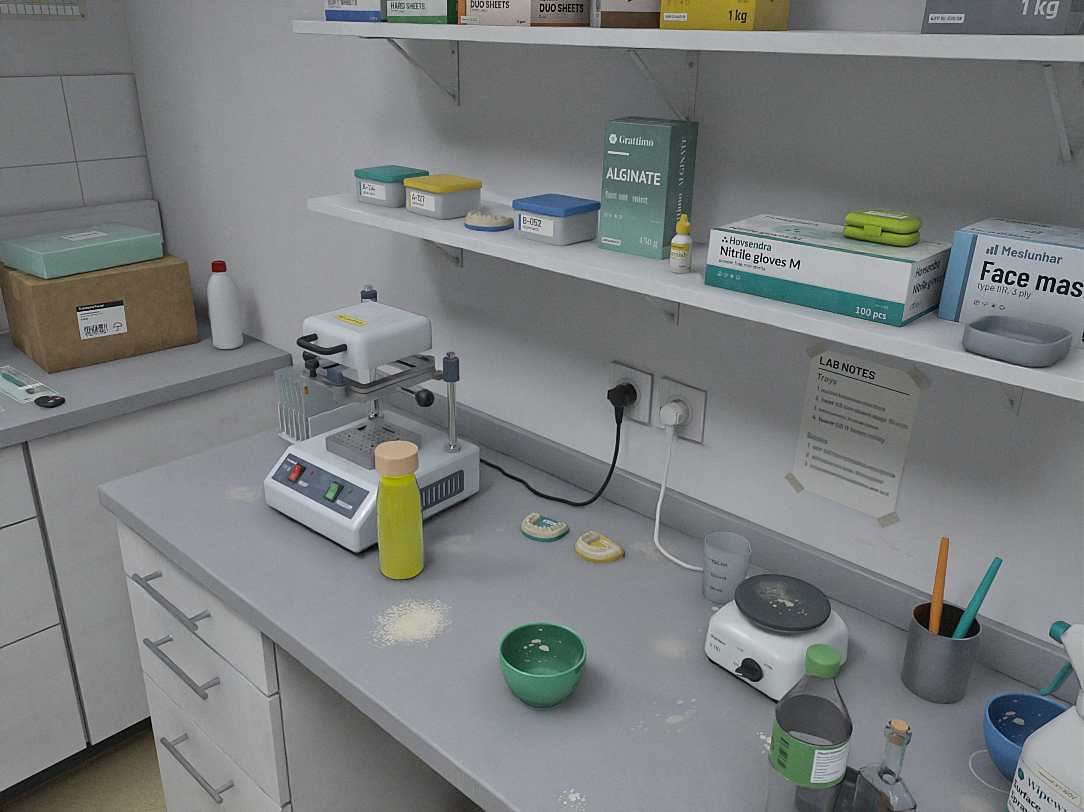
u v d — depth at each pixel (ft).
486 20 4.068
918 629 3.634
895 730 2.690
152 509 5.020
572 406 5.253
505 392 5.622
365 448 4.823
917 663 3.670
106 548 6.669
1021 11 2.763
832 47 2.961
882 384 3.920
